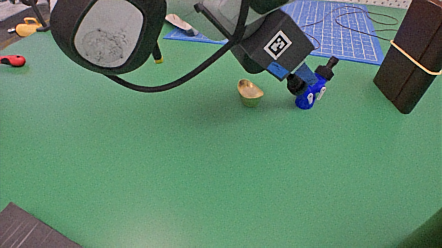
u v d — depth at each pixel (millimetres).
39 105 465
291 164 310
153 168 325
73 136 387
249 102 390
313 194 276
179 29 680
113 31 168
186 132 371
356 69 462
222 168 315
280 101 407
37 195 306
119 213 279
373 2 736
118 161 339
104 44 177
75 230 267
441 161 289
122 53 187
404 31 334
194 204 281
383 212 251
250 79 463
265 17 219
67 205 292
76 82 517
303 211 262
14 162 354
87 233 263
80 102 458
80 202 294
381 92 403
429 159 294
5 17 4086
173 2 178
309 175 296
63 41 171
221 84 459
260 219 260
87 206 289
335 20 644
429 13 282
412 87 331
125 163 335
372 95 399
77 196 301
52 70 576
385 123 348
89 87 496
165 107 421
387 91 387
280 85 441
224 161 323
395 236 231
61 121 419
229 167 315
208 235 253
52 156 357
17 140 392
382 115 361
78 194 303
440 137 318
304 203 269
